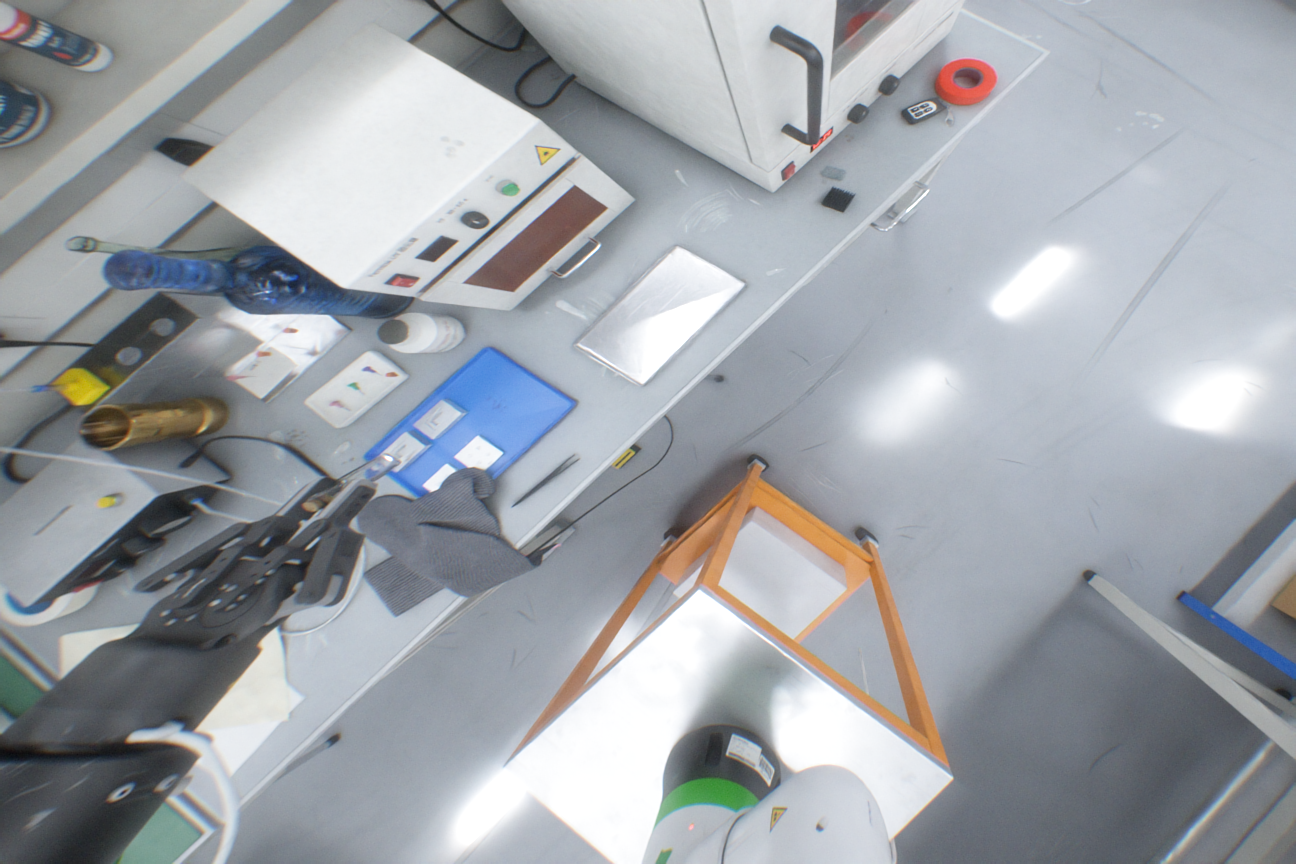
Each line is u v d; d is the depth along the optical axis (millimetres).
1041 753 1231
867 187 643
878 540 1324
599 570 1349
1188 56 1483
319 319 650
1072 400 1353
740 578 1027
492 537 593
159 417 576
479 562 590
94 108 395
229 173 430
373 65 439
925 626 1287
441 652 1338
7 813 196
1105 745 1227
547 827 1262
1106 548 1293
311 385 641
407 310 650
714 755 564
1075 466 1327
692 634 610
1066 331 1381
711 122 503
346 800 1295
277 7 411
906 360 1391
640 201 656
